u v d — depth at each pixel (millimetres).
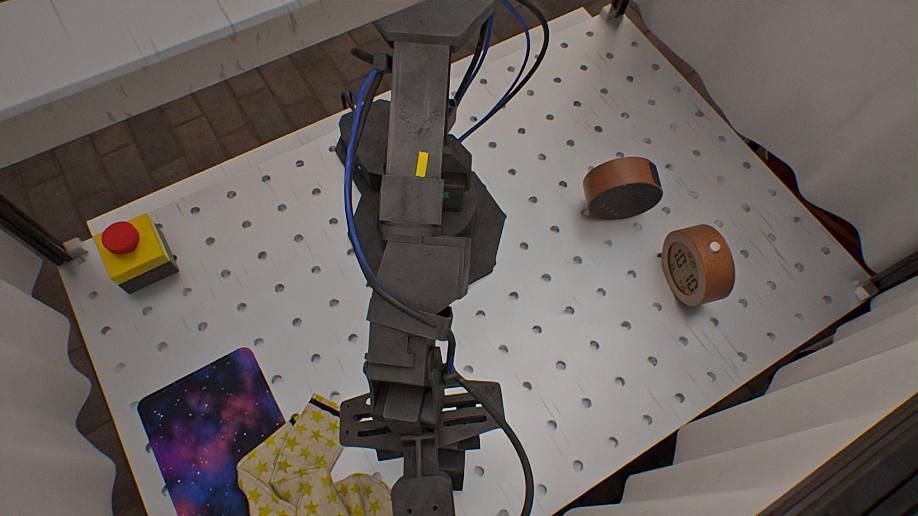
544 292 798
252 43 153
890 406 368
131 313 762
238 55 154
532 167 881
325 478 665
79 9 147
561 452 713
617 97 942
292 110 1797
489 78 948
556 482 699
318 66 1875
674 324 787
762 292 812
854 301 812
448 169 679
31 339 665
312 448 694
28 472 531
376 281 437
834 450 334
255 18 149
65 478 586
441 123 437
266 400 721
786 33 782
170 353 743
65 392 674
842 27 720
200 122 1763
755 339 783
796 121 845
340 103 1815
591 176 794
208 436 701
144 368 734
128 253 738
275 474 680
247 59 156
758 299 807
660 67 972
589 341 772
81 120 145
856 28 710
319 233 821
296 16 154
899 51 690
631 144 906
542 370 754
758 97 861
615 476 1400
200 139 1739
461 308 784
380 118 839
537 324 779
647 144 922
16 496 508
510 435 437
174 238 808
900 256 786
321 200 843
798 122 844
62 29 144
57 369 656
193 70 150
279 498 654
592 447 717
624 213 833
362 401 554
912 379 359
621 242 835
